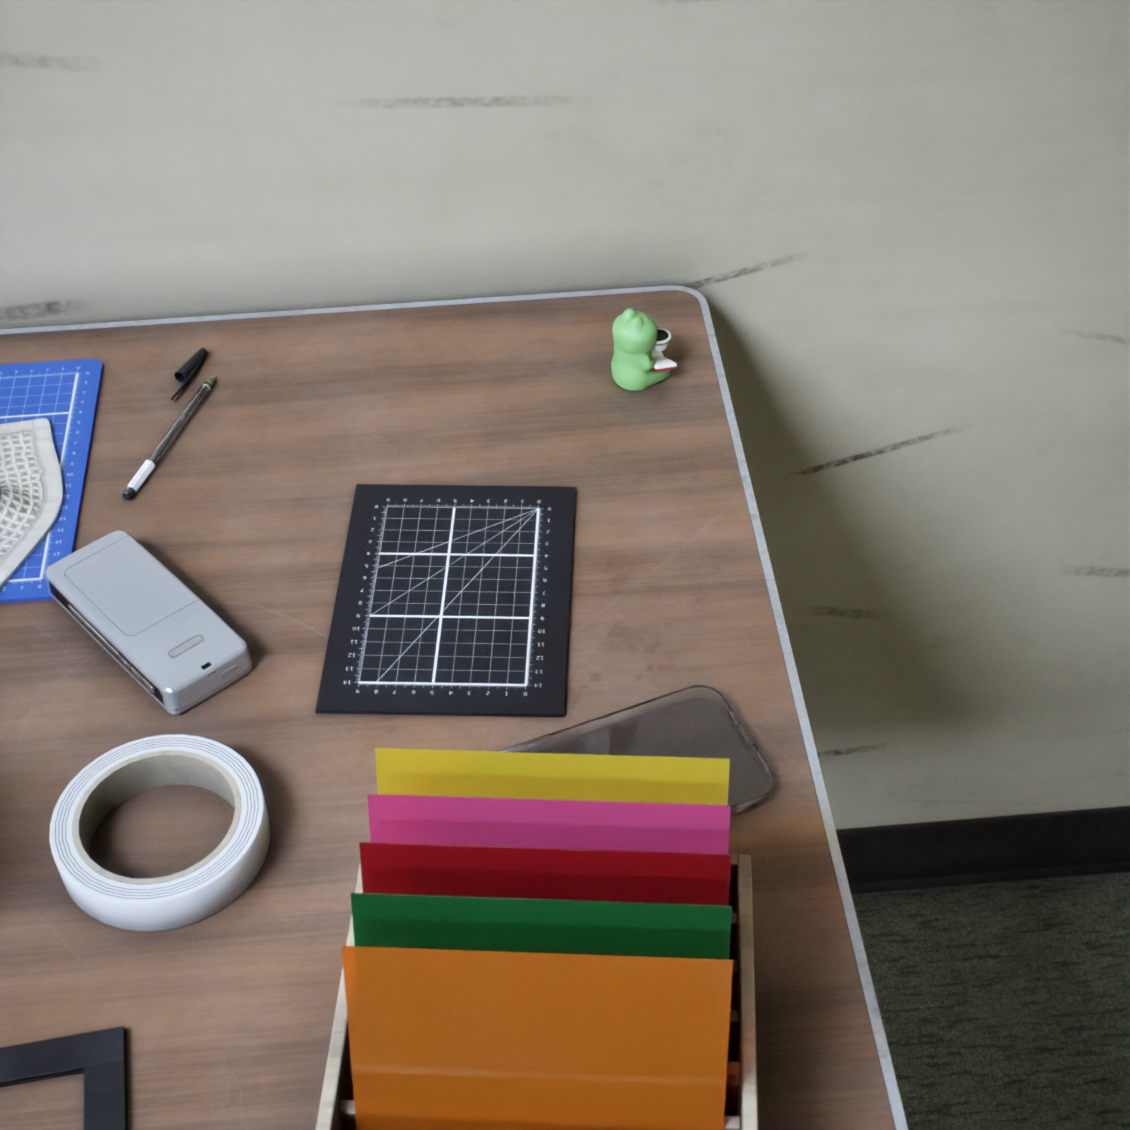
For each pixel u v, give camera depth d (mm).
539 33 1063
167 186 1116
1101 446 1348
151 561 986
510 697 931
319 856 864
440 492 1047
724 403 1105
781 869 853
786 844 864
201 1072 782
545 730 918
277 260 1163
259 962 821
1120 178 1174
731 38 1076
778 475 1341
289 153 1106
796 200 1164
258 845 849
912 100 1118
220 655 936
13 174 1100
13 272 1152
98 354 1153
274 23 1043
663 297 1186
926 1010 1652
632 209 1158
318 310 1183
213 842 871
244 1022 799
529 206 1150
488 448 1079
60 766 907
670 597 986
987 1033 1634
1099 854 1741
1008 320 1252
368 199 1135
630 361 1101
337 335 1163
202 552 1018
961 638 1495
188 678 924
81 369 1138
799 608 1450
